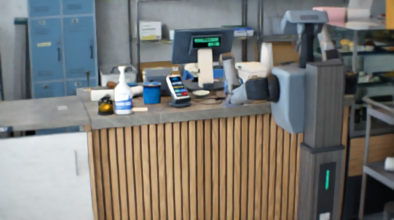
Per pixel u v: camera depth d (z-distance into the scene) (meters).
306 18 2.419
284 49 5.786
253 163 3.260
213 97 3.322
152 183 3.108
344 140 3.409
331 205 2.439
